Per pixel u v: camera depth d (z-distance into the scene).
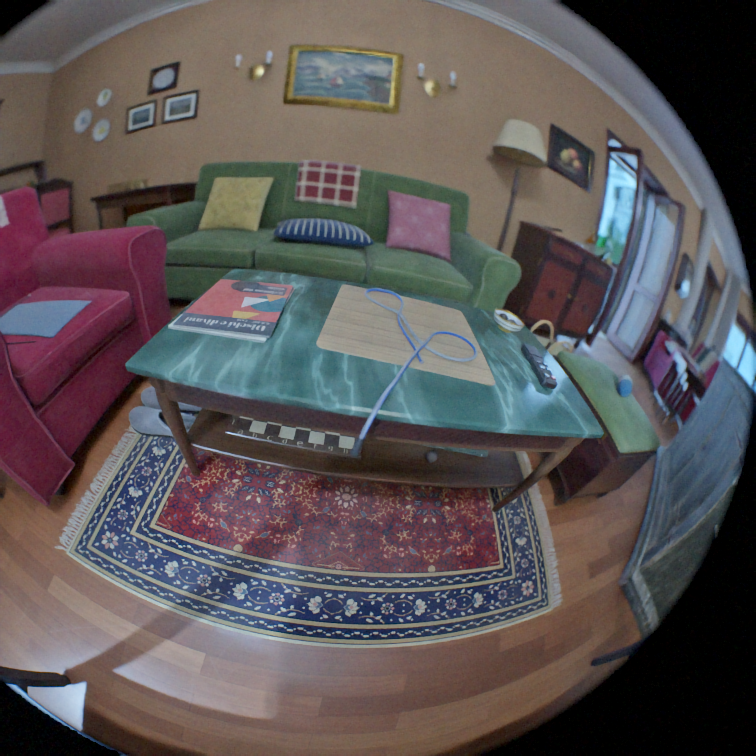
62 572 0.368
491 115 1.145
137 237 0.729
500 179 1.456
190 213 1.468
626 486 0.586
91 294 0.734
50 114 1.248
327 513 0.665
